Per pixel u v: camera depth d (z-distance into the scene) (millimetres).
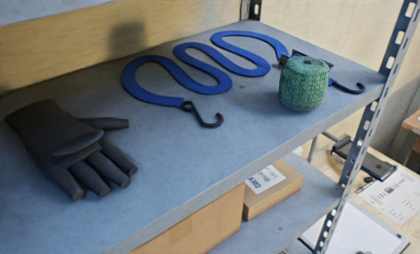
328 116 553
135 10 682
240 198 683
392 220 1322
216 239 708
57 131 479
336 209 912
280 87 557
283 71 543
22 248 365
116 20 667
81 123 502
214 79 642
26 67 606
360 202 1390
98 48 673
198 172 454
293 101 542
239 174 463
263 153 483
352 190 1439
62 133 476
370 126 697
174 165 464
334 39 1219
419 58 1890
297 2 986
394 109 2069
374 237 1226
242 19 874
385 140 2285
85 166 433
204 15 797
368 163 1035
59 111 535
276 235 748
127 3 664
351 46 1325
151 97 586
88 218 395
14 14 201
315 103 542
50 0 209
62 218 395
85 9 619
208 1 784
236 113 558
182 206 415
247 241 736
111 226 387
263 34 795
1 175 447
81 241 372
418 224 1309
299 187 836
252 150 488
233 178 459
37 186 433
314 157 1595
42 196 420
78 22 623
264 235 748
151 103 579
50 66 631
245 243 732
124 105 573
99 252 362
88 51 663
